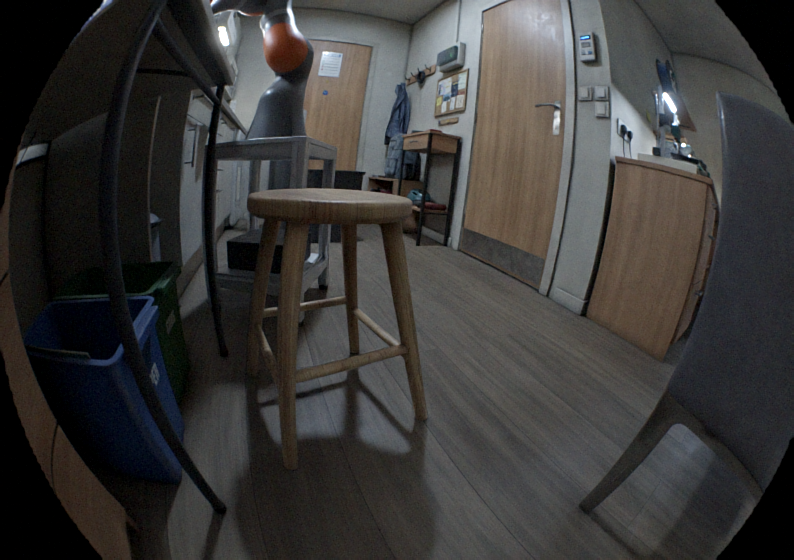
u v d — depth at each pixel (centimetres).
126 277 48.3
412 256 191.0
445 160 227.5
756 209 12.0
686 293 76.5
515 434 57.9
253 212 39.5
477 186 195.6
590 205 118.3
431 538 33.4
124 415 22.1
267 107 77.8
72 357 16.0
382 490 42.6
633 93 100.4
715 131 110.3
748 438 8.8
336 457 48.4
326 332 92.6
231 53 174.7
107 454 20.6
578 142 117.9
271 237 52.7
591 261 121.0
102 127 34.5
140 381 19.2
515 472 47.3
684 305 77.9
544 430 58.6
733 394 14.4
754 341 12.6
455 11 182.9
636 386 72.6
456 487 44.3
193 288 106.5
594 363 87.0
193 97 70.0
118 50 11.7
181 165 76.5
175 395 46.9
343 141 285.2
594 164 112.1
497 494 42.3
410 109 276.2
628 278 103.8
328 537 31.3
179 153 74.1
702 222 66.7
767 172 8.3
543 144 139.2
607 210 113.4
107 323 32.0
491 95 169.4
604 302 116.3
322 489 40.6
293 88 80.0
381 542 32.0
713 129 111.8
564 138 123.8
